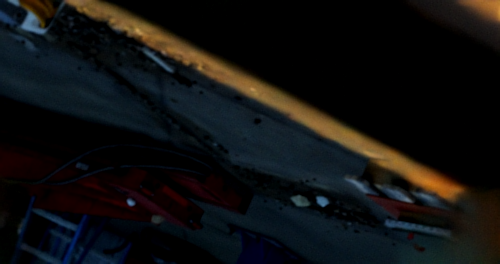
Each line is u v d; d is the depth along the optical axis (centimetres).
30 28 290.3
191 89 392.1
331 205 470.8
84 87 461.9
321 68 37.4
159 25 35.8
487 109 39.0
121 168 505.6
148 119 468.6
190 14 36.2
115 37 368.2
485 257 9.3
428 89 38.4
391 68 38.1
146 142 508.6
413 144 38.2
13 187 9.6
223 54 36.4
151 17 35.8
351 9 37.8
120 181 505.7
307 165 426.5
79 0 35.3
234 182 510.2
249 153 449.0
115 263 888.6
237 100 376.8
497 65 39.2
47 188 602.1
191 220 529.5
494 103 39.1
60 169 521.7
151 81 405.0
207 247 778.4
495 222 9.5
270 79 36.8
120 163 501.9
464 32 38.2
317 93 37.3
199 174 482.5
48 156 537.2
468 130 38.8
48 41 411.7
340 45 37.6
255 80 36.6
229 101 386.0
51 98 514.4
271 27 37.0
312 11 37.4
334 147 385.1
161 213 530.6
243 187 516.4
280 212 540.0
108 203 573.7
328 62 37.5
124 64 397.6
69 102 505.4
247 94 368.0
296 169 440.5
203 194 518.0
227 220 630.7
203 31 36.3
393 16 38.2
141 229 846.6
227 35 36.5
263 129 403.0
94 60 407.2
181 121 446.0
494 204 9.8
